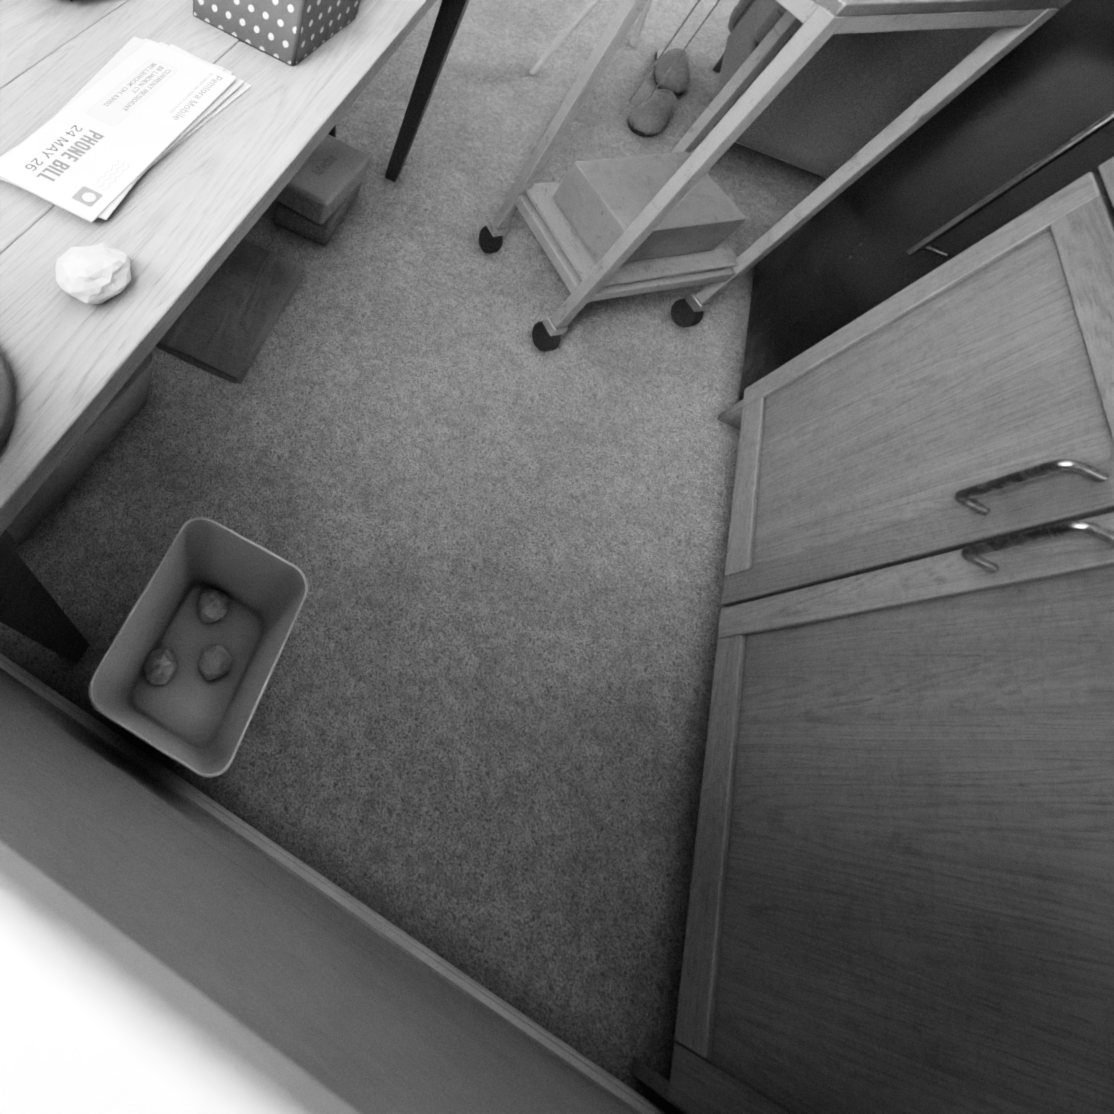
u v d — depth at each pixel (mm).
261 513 1163
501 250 1609
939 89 995
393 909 876
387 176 1702
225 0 654
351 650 1052
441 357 1403
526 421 1337
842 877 679
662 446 1341
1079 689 571
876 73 1478
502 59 2102
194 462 1202
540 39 2200
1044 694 593
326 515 1175
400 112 1879
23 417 414
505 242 1626
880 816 674
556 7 2339
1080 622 595
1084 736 552
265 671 784
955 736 645
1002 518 701
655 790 991
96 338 454
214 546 910
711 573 1198
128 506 1142
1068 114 929
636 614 1139
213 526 851
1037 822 553
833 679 805
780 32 1207
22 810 279
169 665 967
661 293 1590
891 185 1244
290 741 971
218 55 660
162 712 969
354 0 698
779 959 698
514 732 1013
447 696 1031
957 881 585
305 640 1053
